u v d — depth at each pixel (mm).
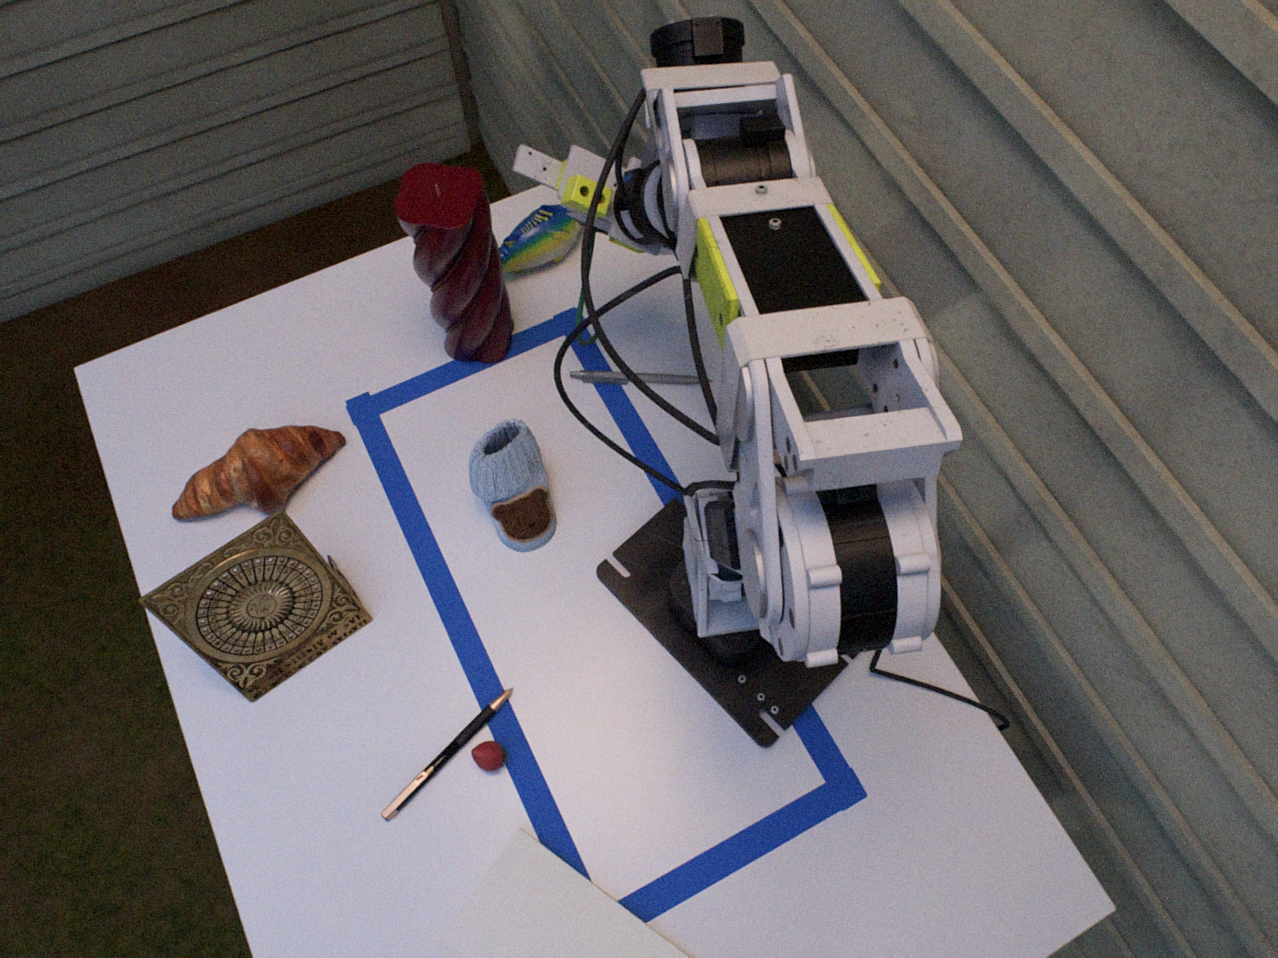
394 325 867
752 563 385
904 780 699
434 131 1999
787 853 675
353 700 716
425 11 1735
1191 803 648
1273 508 472
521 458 733
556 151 1517
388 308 875
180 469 798
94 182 1705
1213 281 447
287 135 1825
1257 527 487
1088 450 591
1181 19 404
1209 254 443
